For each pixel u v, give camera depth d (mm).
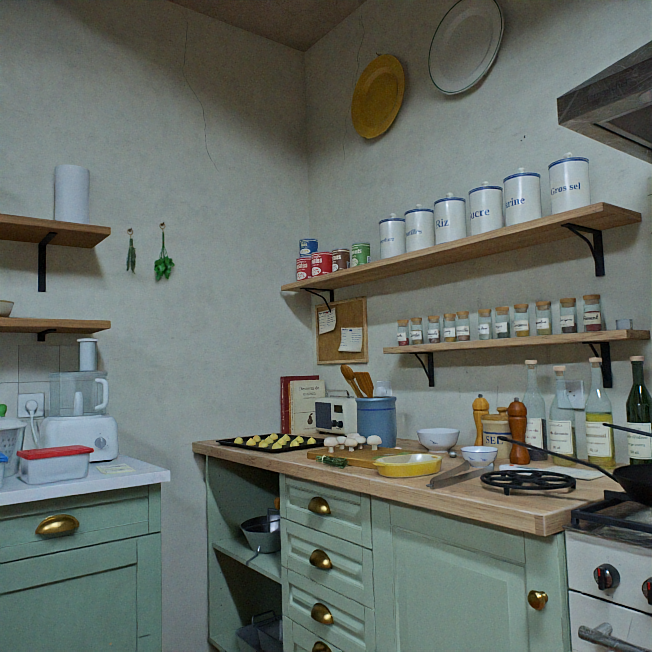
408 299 2173
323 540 1608
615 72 1044
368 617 1445
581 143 1622
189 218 2362
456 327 1856
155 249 2264
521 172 1646
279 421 2544
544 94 1722
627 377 1504
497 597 1134
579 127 1150
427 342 2088
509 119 1821
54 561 1441
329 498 1603
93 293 2108
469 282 1937
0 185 1952
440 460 1438
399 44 2246
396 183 2242
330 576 1578
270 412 2520
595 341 1495
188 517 2257
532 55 1758
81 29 2159
